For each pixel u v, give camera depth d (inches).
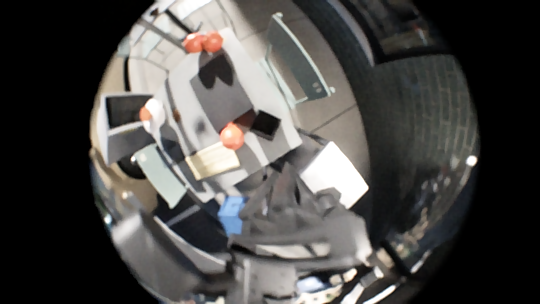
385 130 37.92
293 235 2.30
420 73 10.76
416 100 16.96
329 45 35.85
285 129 16.69
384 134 39.49
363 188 22.57
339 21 21.03
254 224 3.89
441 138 11.55
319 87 13.57
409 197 32.81
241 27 27.77
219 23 24.27
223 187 18.11
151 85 25.16
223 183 17.86
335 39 30.28
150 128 9.84
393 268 48.71
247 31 29.18
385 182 52.30
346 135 51.75
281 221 2.80
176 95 11.64
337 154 17.84
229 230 44.44
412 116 21.23
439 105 9.17
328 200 18.60
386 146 41.36
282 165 40.06
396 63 16.50
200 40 7.81
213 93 12.59
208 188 17.70
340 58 36.77
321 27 29.84
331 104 45.56
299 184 4.63
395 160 38.37
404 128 26.94
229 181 17.92
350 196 22.40
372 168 61.64
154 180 12.79
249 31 29.34
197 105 13.13
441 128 10.77
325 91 13.14
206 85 12.06
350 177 20.26
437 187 14.65
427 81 9.86
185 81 11.33
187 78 11.26
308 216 3.01
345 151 54.68
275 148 17.39
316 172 18.24
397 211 44.99
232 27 26.87
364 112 45.75
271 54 34.97
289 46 11.64
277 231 2.70
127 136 12.78
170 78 10.24
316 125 47.62
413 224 28.90
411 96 18.15
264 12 25.94
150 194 26.71
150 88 25.49
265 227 4.14
